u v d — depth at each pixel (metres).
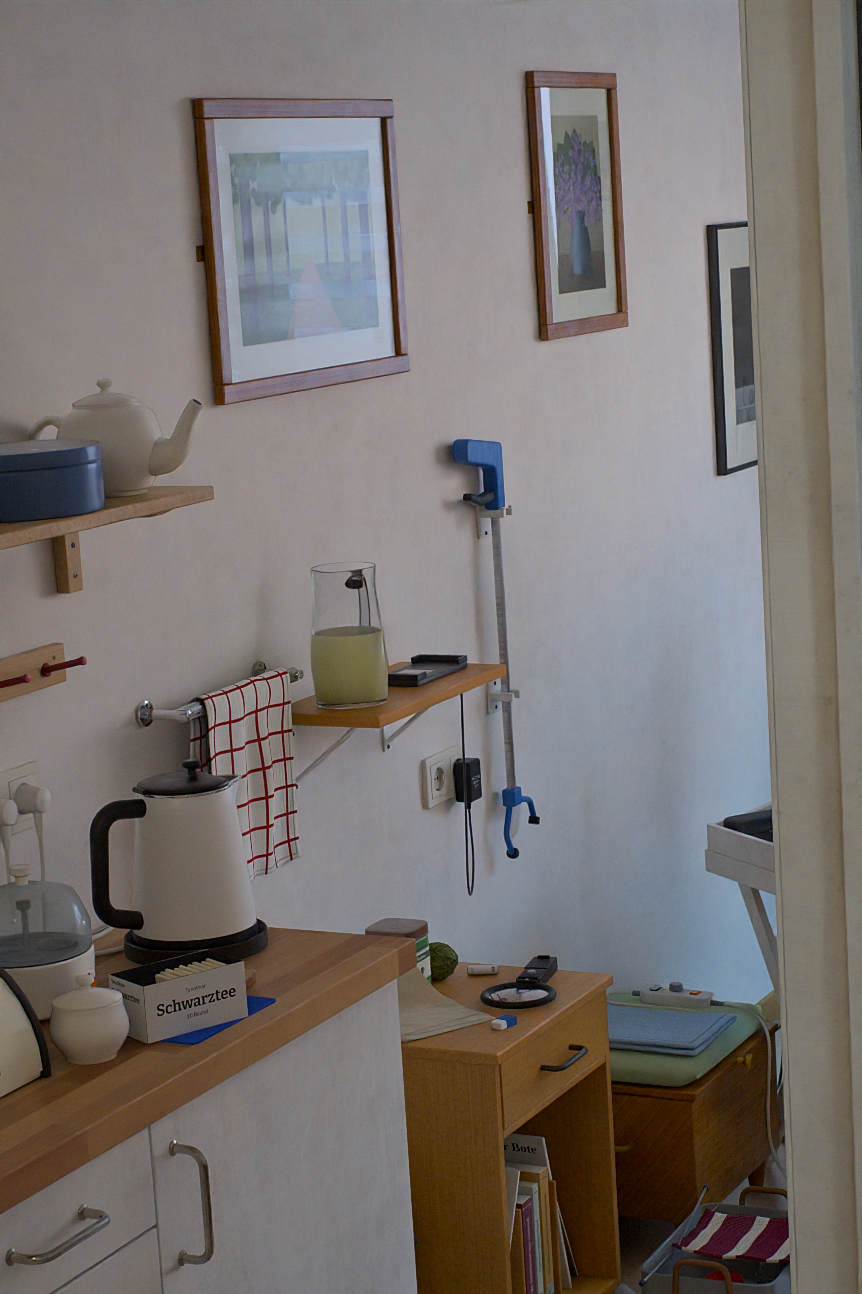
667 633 5.296
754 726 5.734
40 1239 2.786
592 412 4.955
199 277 3.762
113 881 3.607
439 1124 3.936
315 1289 3.298
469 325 4.505
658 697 5.263
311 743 4.068
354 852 4.194
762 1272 4.348
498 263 4.596
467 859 4.374
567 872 4.902
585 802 4.966
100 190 3.544
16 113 3.378
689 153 5.343
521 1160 4.186
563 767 4.877
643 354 5.160
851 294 1.418
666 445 5.271
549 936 4.840
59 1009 3.001
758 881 4.775
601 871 5.038
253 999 3.214
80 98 3.499
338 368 4.079
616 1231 4.284
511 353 4.649
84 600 3.533
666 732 5.303
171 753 3.726
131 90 3.603
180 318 3.722
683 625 5.369
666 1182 4.552
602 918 5.047
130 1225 2.934
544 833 4.811
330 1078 3.320
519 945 4.730
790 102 1.425
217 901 3.381
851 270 1.416
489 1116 3.896
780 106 1.428
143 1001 3.060
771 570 1.476
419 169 4.335
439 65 4.388
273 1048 3.137
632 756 5.156
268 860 3.801
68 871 3.514
